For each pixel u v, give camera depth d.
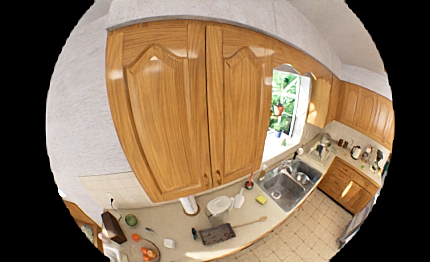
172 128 0.369
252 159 0.614
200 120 0.400
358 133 1.122
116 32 0.187
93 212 0.493
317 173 1.089
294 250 0.707
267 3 0.314
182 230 0.642
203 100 0.380
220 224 0.718
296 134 1.563
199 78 0.349
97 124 0.451
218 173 0.506
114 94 0.247
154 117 0.331
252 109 0.484
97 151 0.483
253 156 0.610
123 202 0.661
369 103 0.719
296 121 1.533
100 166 0.512
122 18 0.159
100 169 0.515
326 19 0.326
